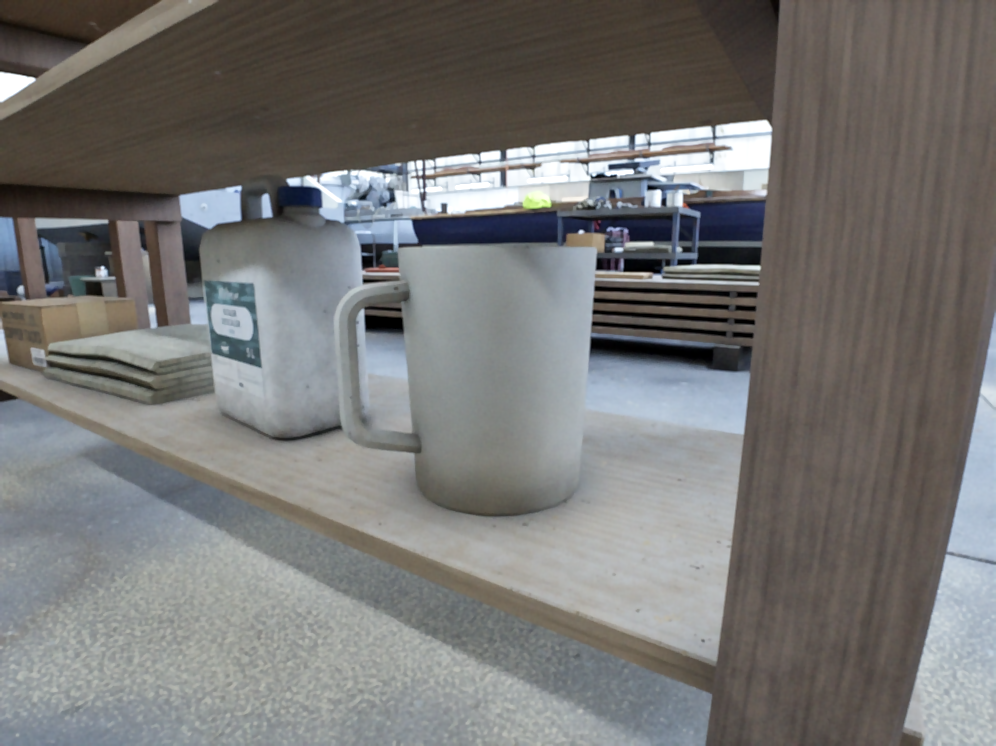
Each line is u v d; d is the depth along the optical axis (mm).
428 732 467
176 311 1283
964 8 124
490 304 365
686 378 1832
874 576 159
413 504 428
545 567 341
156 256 1241
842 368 155
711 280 2168
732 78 430
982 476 996
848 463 158
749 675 187
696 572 333
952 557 726
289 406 562
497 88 464
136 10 922
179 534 804
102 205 1096
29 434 1253
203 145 681
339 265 580
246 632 593
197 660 548
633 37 351
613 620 290
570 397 408
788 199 154
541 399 390
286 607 638
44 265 7381
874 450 154
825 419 159
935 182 135
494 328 369
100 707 482
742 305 1920
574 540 373
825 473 162
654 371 1943
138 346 778
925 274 139
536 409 390
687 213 3887
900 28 132
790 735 182
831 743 175
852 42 138
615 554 355
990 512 853
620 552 357
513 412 386
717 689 196
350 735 463
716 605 301
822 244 152
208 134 620
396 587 680
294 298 546
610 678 529
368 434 407
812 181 150
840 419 157
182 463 529
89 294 4802
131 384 745
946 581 672
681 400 1555
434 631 599
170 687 510
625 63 401
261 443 566
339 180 8386
